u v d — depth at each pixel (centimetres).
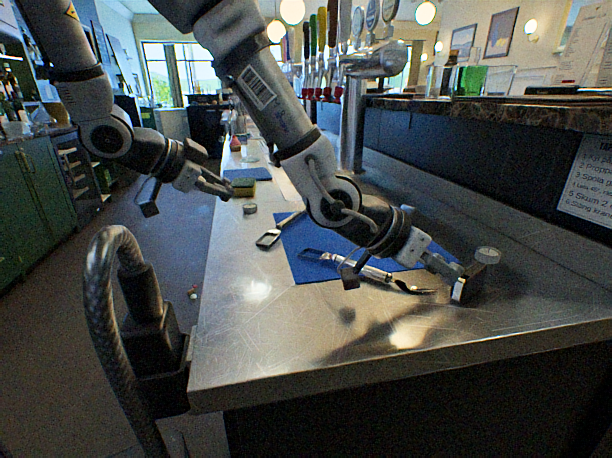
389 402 38.6
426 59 860.5
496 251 54.4
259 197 88.0
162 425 122.0
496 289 46.4
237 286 47.9
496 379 41.2
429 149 89.4
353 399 37.0
